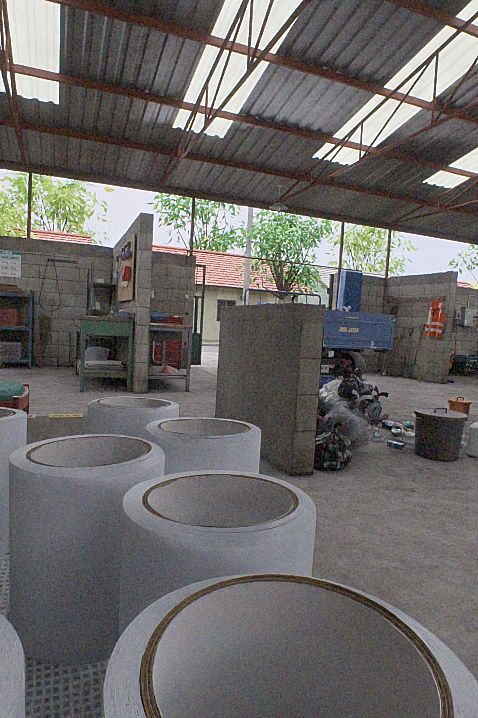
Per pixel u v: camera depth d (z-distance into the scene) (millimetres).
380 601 156
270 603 163
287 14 4594
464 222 9949
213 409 4558
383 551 1789
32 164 7298
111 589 278
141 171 7633
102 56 5113
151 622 138
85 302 7589
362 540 1876
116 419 472
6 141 6667
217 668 159
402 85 5443
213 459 358
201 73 5421
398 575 1614
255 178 7938
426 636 138
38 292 7308
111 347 7593
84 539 268
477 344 10926
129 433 473
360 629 152
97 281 6858
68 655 273
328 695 161
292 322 2654
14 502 279
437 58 4919
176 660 143
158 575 200
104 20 4596
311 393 2633
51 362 7493
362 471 2810
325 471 2770
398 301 9323
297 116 6235
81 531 267
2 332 7179
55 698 249
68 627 272
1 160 7130
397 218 9740
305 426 2640
